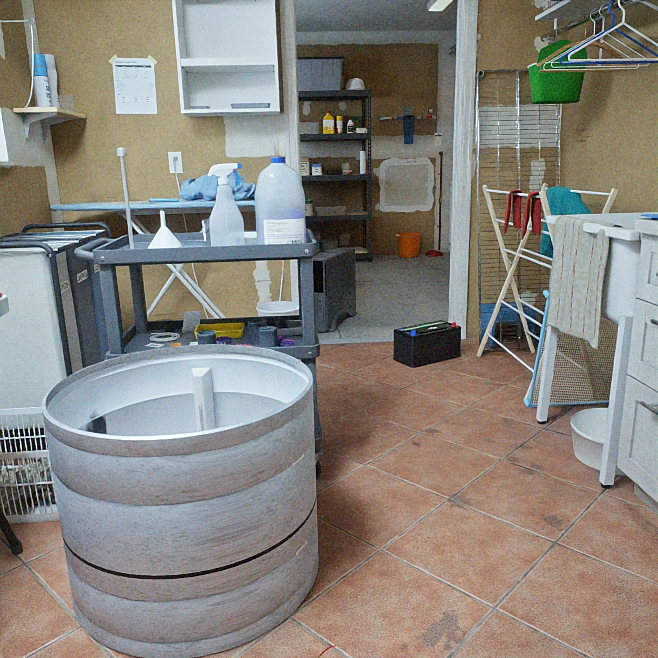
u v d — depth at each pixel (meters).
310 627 1.460
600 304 1.987
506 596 1.546
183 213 3.432
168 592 1.325
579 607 1.502
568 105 3.384
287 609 1.483
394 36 6.591
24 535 1.857
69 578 1.497
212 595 1.351
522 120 3.469
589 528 1.820
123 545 1.304
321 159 6.867
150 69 3.248
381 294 5.086
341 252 4.120
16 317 2.189
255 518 1.354
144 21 3.187
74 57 3.205
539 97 2.883
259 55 3.267
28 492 1.947
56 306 2.163
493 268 3.684
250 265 3.564
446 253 7.215
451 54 6.684
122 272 3.517
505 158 3.518
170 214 3.453
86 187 3.380
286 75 3.292
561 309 2.271
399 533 1.819
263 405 1.868
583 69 2.585
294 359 1.705
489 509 1.931
